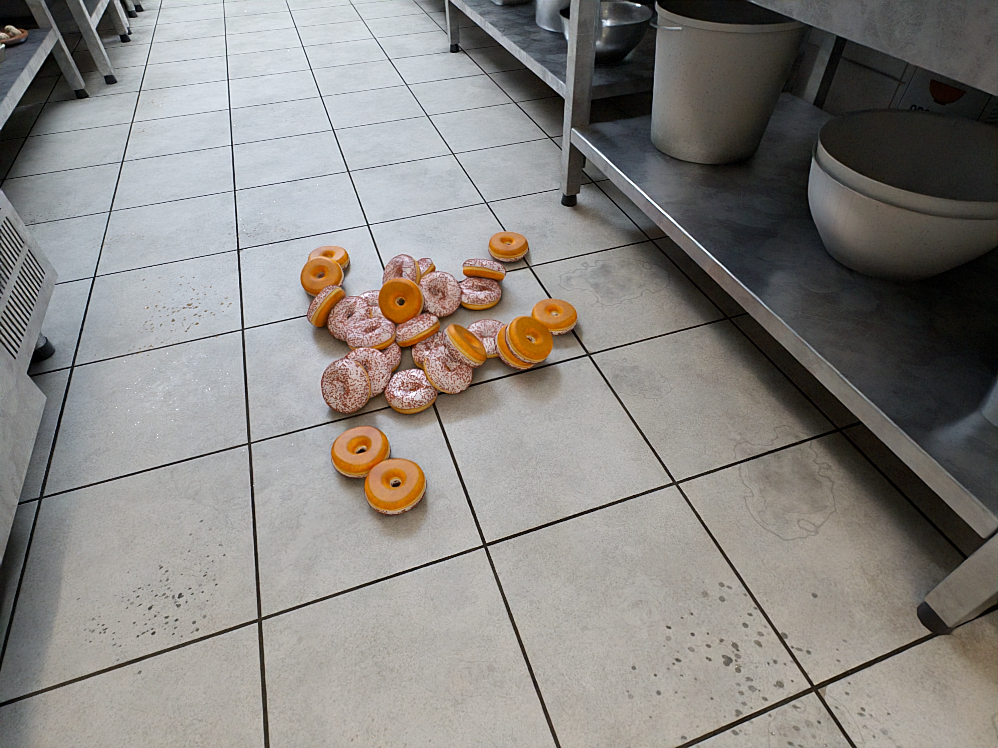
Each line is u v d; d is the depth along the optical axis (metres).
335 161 1.656
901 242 0.793
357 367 0.952
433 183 1.554
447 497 0.863
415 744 0.640
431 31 2.539
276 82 2.119
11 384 0.773
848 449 0.913
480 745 0.638
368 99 1.987
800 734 0.640
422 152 1.689
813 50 1.553
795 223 1.008
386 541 0.813
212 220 1.437
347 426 0.962
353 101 1.977
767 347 1.081
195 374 1.055
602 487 0.871
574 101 1.274
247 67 2.241
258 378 1.045
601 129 1.298
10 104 1.462
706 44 1.012
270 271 1.279
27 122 1.893
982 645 0.703
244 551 0.806
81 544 0.818
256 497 0.868
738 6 1.174
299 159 1.669
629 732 0.644
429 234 1.376
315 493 0.871
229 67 2.245
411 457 0.915
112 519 0.845
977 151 0.897
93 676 0.694
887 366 0.758
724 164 1.169
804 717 0.652
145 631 0.731
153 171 1.630
